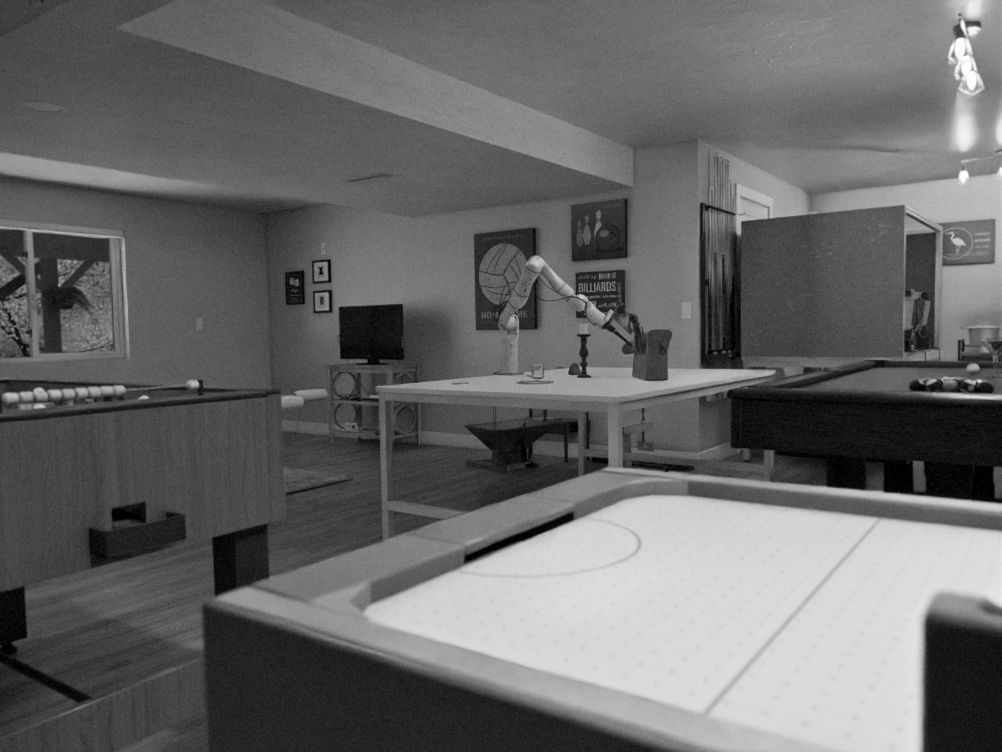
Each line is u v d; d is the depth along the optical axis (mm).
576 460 6124
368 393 7554
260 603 674
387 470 3752
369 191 5798
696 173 5542
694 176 5552
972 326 7034
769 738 439
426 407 7137
